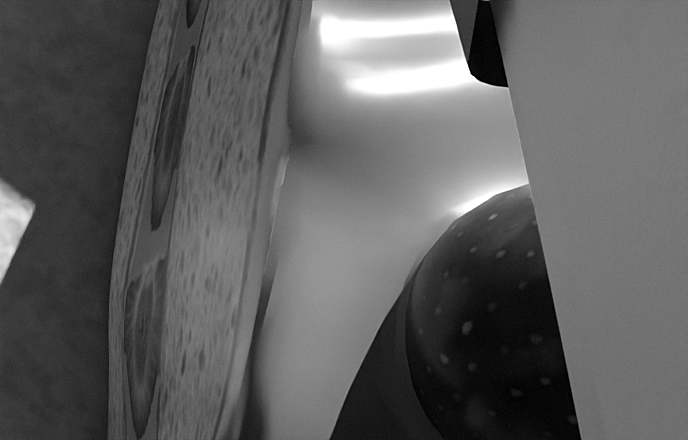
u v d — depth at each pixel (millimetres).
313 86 112
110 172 171
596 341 56
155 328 141
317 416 108
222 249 121
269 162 113
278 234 111
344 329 109
